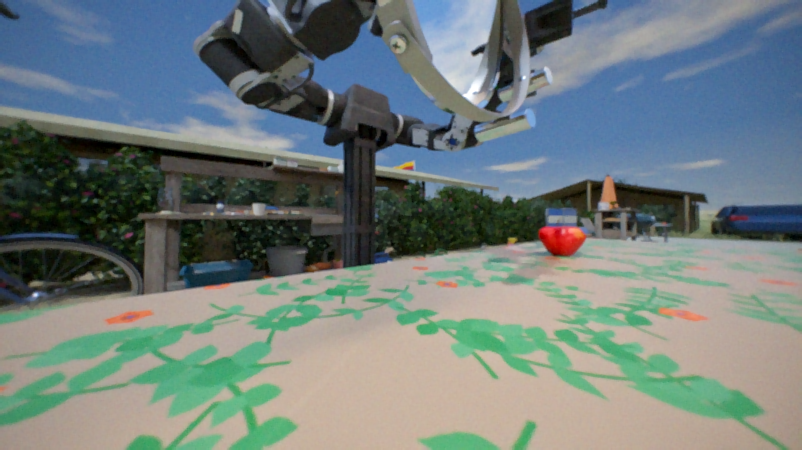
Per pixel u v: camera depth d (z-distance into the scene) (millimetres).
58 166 1814
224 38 272
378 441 75
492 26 189
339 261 1934
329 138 564
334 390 98
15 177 1701
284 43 253
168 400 92
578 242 425
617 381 104
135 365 113
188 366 113
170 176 1518
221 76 288
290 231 2742
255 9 240
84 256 1896
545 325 158
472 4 161
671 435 78
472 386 100
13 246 974
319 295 216
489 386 100
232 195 2430
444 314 175
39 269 1634
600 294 222
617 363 116
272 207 1818
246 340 137
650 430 80
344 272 307
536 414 86
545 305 194
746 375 108
